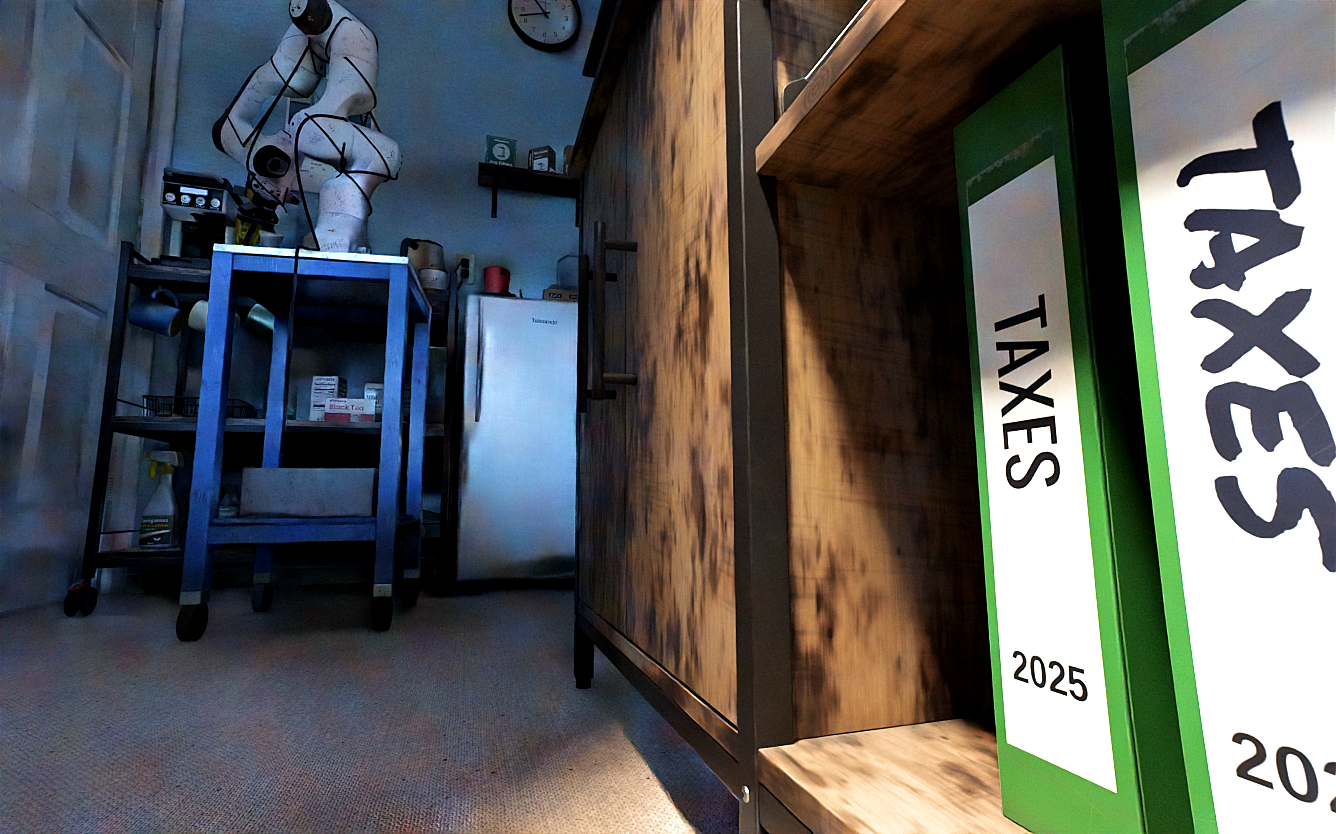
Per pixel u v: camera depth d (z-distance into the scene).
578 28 2.683
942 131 0.353
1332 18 0.166
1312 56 0.168
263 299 1.550
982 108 0.297
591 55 0.930
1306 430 0.165
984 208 0.294
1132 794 0.222
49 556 1.772
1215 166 0.186
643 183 0.636
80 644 1.264
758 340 0.383
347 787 0.594
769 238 0.394
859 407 0.403
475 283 2.460
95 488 1.655
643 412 0.606
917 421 0.415
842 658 0.377
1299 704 0.166
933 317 0.429
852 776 0.314
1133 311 0.207
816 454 0.390
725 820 0.525
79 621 1.525
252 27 2.338
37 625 1.494
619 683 0.934
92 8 1.897
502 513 1.879
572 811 0.543
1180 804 0.227
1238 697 0.177
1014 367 0.275
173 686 0.945
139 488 2.058
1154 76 0.204
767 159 0.382
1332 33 0.165
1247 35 0.181
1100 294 0.247
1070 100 0.256
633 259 0.665
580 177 1.020
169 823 0.539
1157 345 0.199
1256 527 0.174
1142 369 0.203
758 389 0.378
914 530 0.403
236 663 1.073
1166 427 0.196
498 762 0.648
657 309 0.572
